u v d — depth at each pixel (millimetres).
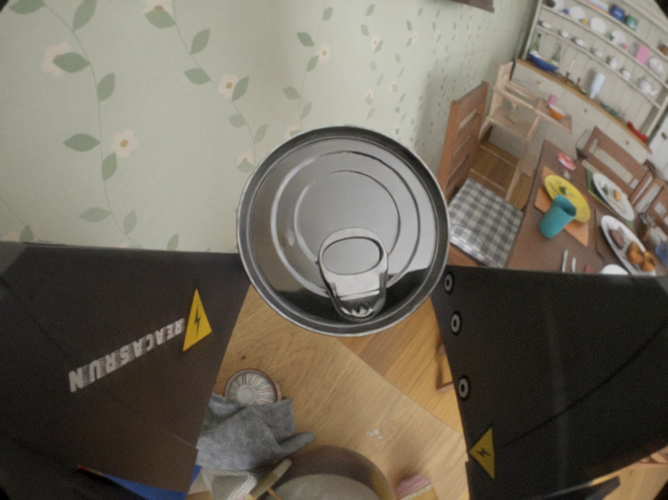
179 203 347
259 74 318
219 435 258
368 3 352
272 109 379
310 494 179
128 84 192
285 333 440
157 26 172
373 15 382
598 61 1051
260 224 90
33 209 164
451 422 921
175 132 278
